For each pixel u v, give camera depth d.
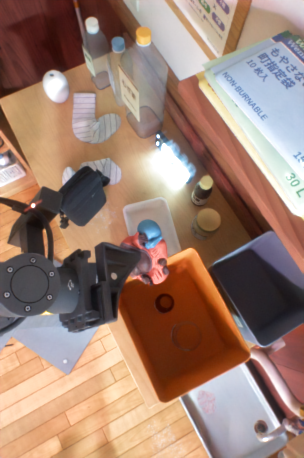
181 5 0.618
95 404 1.471
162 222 0.823
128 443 1.426
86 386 1.493
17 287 0.259
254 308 0.761
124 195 0.847
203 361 0.715
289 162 0.325
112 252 0.407
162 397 0.582
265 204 0.352
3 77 1.414
